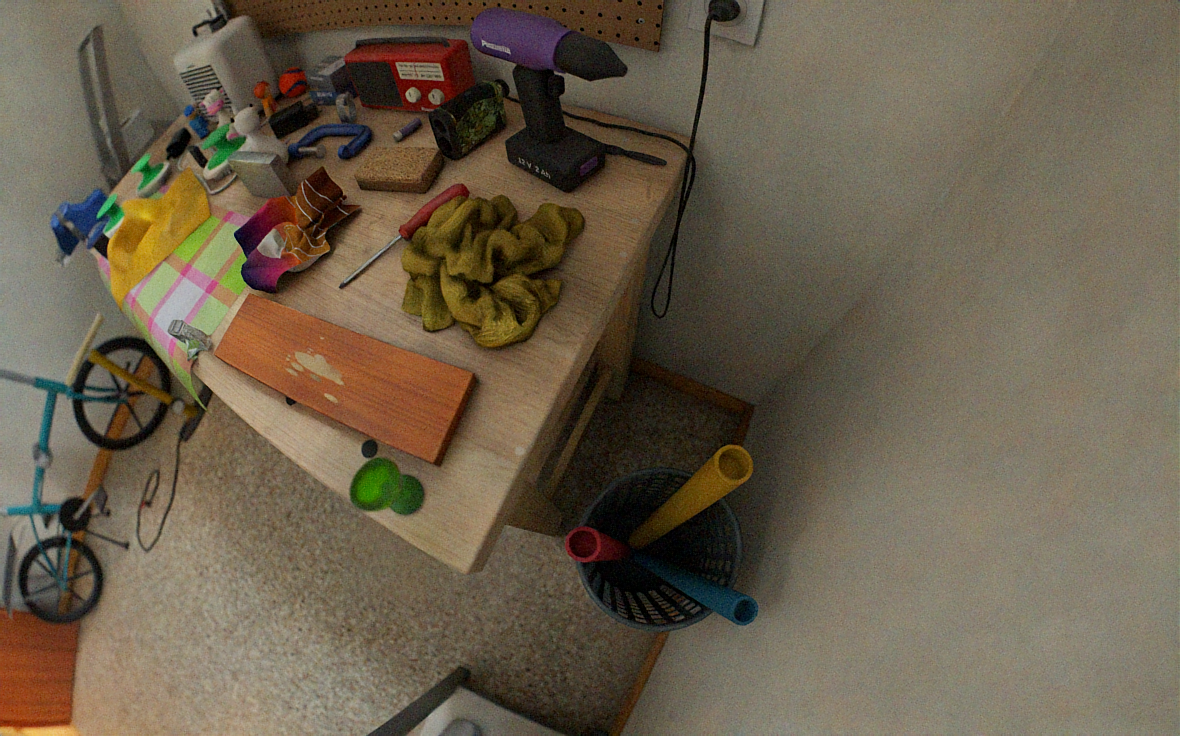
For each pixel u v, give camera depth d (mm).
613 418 1299
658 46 441
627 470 1236
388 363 380
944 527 274
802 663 373
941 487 300
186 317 414
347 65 498
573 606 1073
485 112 495
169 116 945
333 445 363
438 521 341
